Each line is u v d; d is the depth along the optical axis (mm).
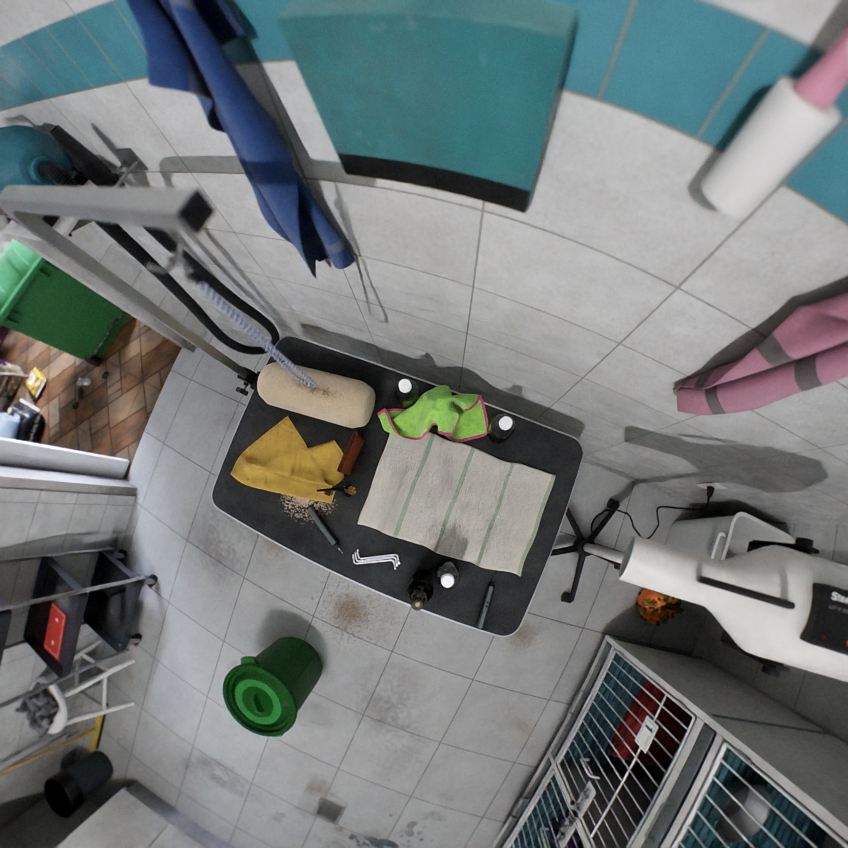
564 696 1282
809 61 118
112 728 1266
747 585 382
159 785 1187
